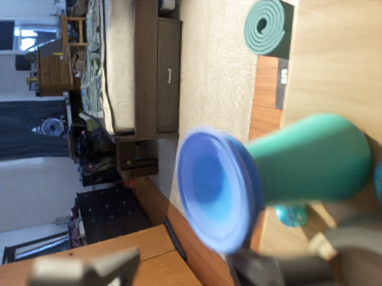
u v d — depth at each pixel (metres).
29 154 3.509
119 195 3.511
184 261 2.239
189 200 0.150
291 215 0.210
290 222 0.212
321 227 0.208
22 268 1.738
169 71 1.795
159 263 2.063
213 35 1.462
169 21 1.723
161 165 2.482
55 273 0.075
